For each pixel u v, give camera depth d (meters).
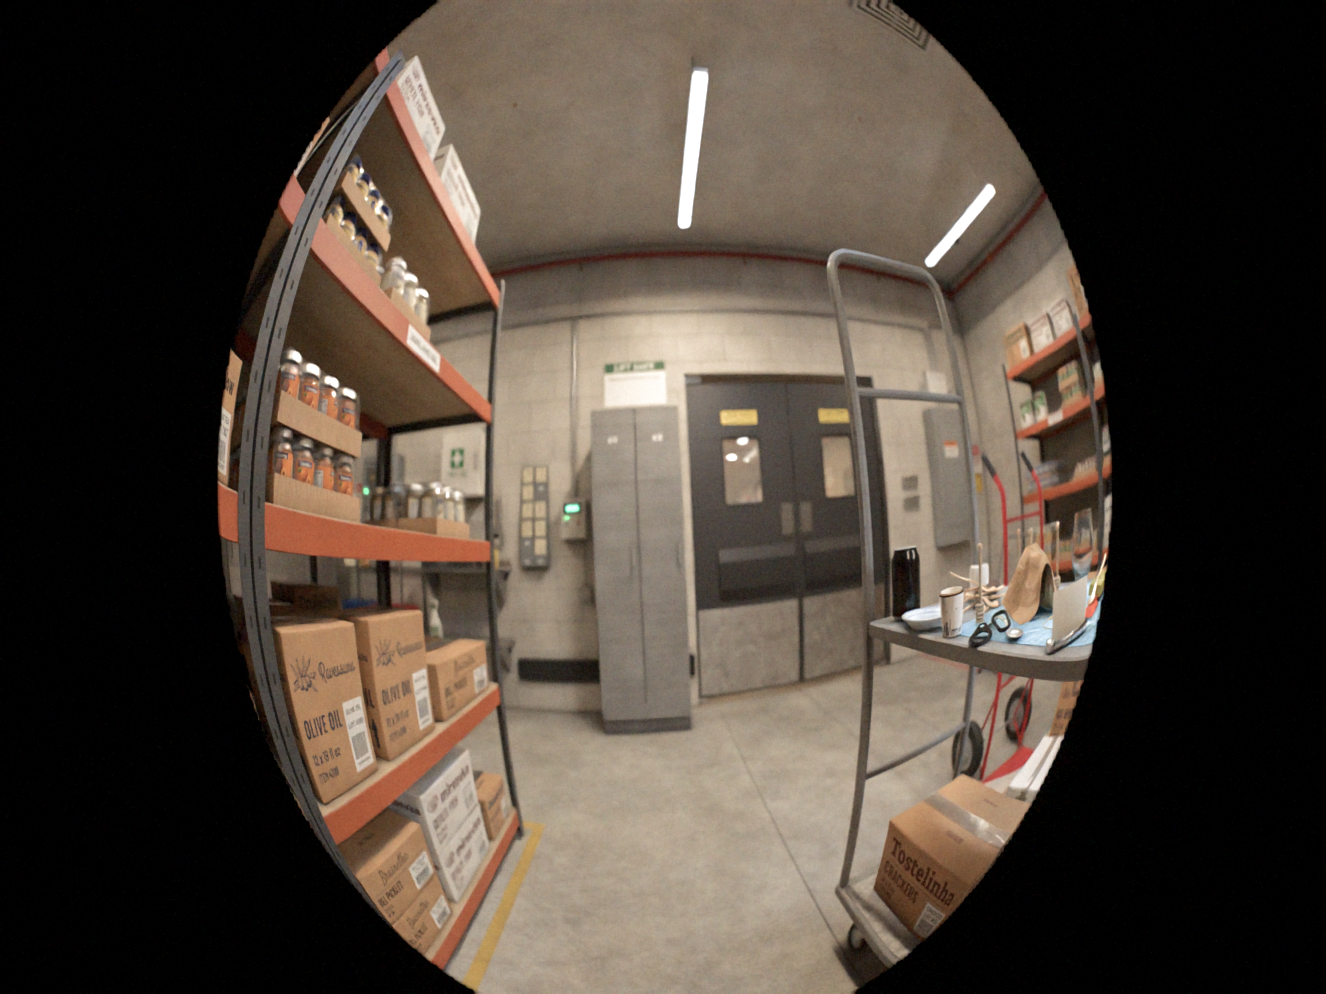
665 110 2.054
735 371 3.297
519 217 2.835
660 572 2.627
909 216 2.725
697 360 3.296
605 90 1.856
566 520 2.990
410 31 0.737
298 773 0.262
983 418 3.274
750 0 1.197
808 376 3.398
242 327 0.396
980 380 3.259
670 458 2.712
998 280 2.626
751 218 3.092
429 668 0.984
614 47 1.551
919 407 3.346
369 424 1.356
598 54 1.584
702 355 3.302
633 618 2.587
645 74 1.769
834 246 3.352
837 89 1.716
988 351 3.044
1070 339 1.318
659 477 2.695
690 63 1.697
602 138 2.236
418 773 0.726
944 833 0.472
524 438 3.173
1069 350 1.539
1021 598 0.428
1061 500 1.995
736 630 3.144
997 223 2.271
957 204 2.337
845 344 0.820
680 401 3.251
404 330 0.839
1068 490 1.560
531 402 3.208
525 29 1.274
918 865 0.459
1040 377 2.195
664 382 3.261
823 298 3.421
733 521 3.242
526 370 3.237
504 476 3.133
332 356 0.853
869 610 0.756
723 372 3.292
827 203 2.815
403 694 0.773
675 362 3.287
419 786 0.777
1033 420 2.075
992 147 1.420
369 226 0.622
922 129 1.752
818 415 3.371
